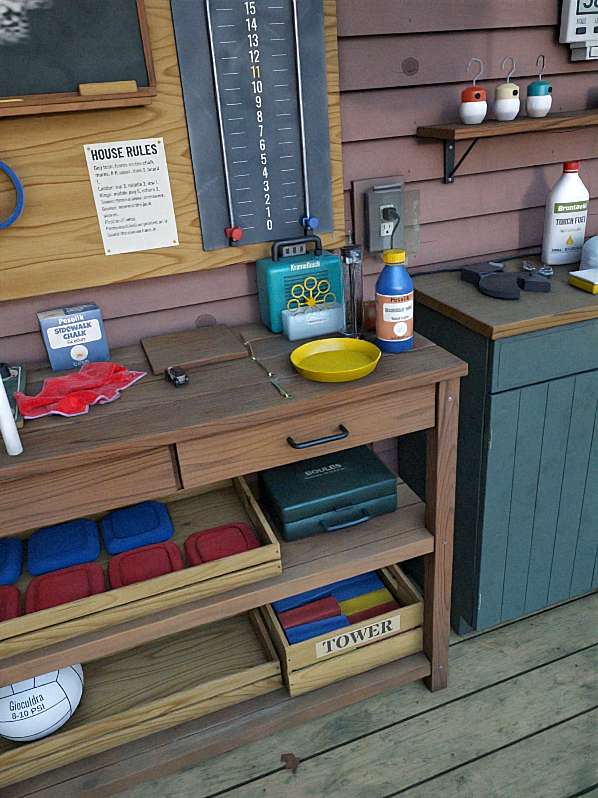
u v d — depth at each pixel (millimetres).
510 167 1593
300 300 1378
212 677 1513
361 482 1398
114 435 1030
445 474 1291
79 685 1393
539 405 1381
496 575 1552
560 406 1404
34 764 1317
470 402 1402
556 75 1554
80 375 1203
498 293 1378
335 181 1414
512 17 1448
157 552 1310
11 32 1104
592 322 1343
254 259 1419
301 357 1252
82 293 1363
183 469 1088
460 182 1574
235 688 1480
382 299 1215
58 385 1165
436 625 1464
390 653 1516
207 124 1271
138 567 1274
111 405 1132
